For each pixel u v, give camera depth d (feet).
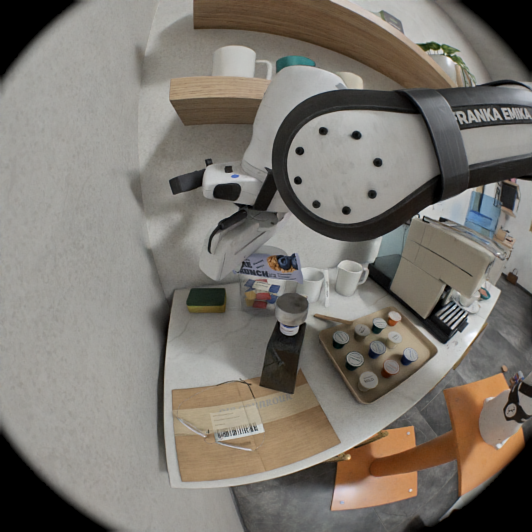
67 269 0.438
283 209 0.765
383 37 0.634
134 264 1.104
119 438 0.376
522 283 5.013
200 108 0.803
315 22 0.672
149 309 1.261
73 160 0.429
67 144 0.367
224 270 0.802
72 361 0.350
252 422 0.718
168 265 1.634
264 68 1.073
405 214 0.287
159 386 1.028
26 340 0.185
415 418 2.187
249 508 1.055
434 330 1.144
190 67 0.921
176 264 1.654
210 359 1.079
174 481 0.361
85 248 0.567
